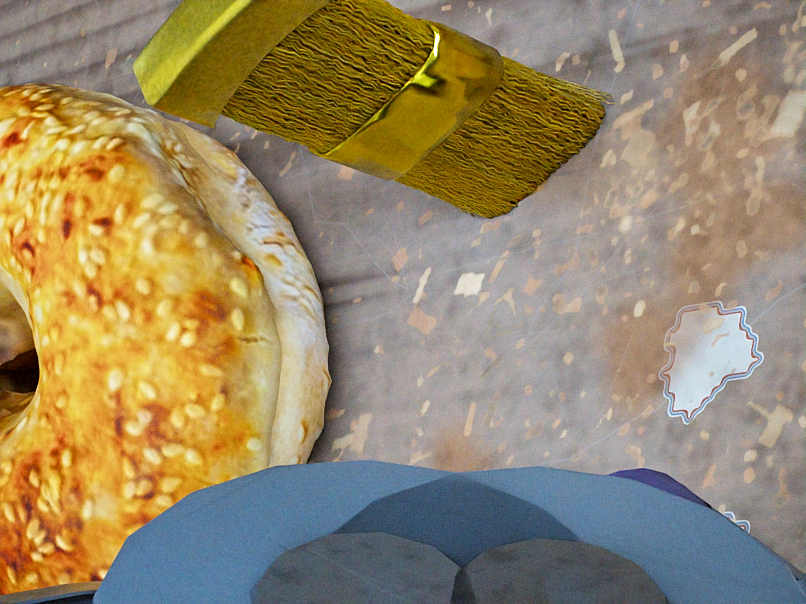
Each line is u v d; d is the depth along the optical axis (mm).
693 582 69
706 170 207
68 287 227
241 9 174
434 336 230
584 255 217
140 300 222
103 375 221
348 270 241
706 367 203
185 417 218
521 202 224
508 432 219
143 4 281
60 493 224
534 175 220
